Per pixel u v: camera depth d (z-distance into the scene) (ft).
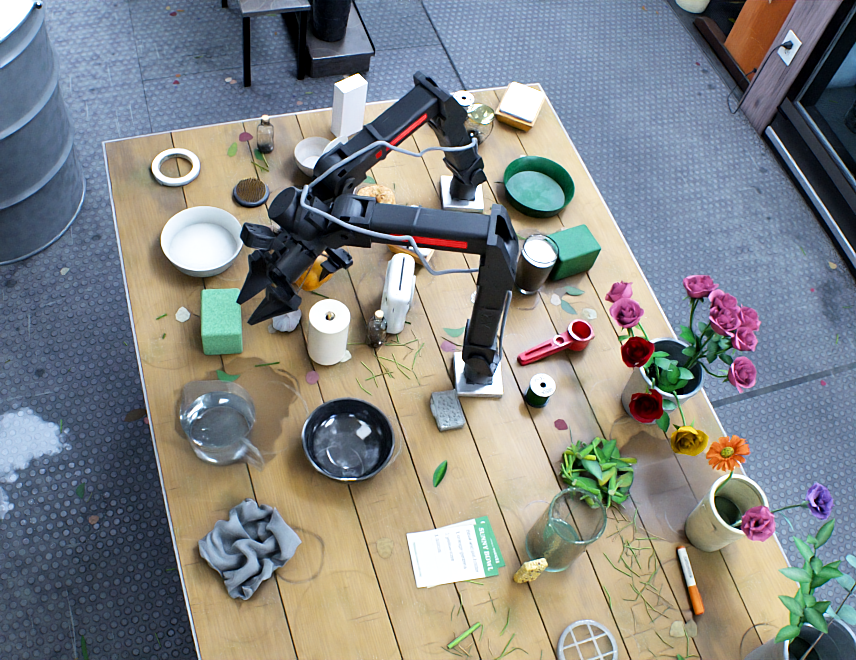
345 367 5.633
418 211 4.469
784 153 11.404
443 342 5.831
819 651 4.706
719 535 4.993
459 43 11.932
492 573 5.039
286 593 4.820
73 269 9.170
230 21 11.580
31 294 8.936
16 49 7.225
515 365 5.820
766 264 10.583
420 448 5.407
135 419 8.376
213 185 6.267
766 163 11.568
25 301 8.882
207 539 4.856
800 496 8.932
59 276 9.100
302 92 11.025
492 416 5.595
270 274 4.691
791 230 10.964
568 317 6.087
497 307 4.881
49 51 7.990
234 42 11.364
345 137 6.252
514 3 12.605
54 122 8.386
